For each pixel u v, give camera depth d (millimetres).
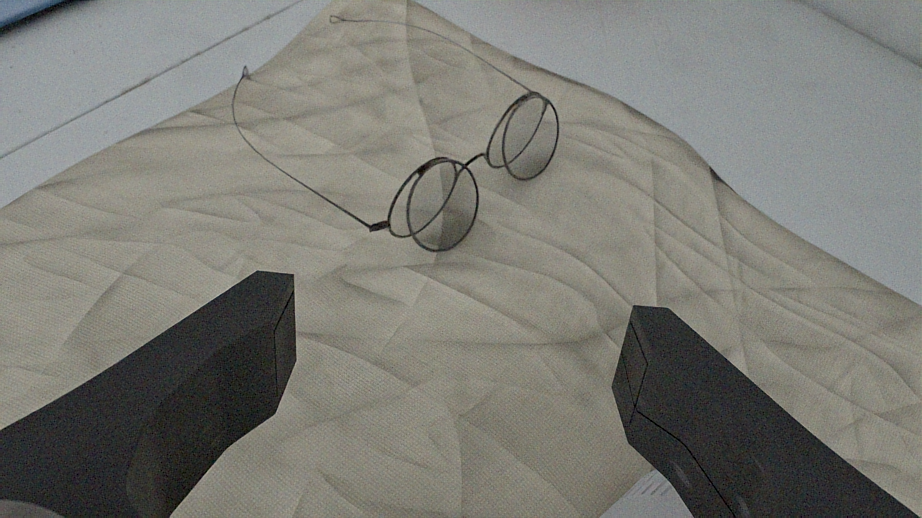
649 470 236
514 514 221
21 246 250
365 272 265
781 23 405
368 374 241
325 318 251
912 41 399
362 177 292
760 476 111
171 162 282
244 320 132
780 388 262
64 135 283
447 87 332
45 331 233
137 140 286
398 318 256
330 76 324
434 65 339
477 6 373
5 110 286
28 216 258
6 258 246
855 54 398
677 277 285
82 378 226
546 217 293
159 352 120
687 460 132
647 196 308
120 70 308
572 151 319
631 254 289
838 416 259
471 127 318
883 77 389
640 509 191
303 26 343
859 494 106
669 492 191
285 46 331
